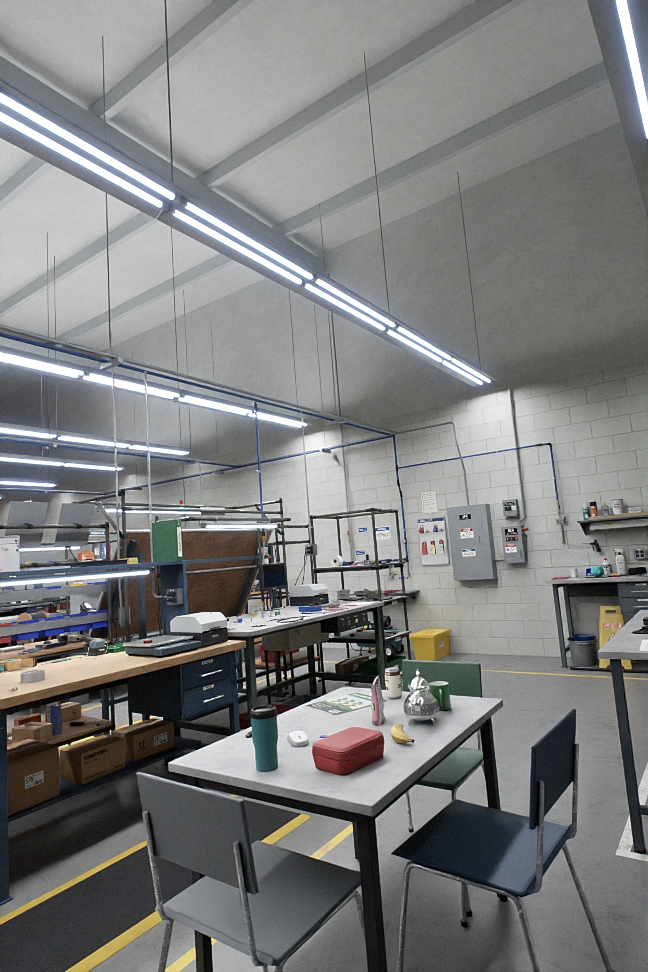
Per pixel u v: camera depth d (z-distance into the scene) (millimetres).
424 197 7765
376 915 1451
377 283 8381
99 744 3343
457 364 6335
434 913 2143
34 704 3296
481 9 4936
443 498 7496
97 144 2635
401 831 2792
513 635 6867
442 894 2258
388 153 6843
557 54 5589
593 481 6454
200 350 10529
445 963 1879
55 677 2903
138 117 6000
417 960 1903
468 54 5520
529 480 6868
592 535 6426
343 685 5969
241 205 7643
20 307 10063
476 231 7532
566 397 6677
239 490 9635
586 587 6362
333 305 4530
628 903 2109
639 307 6355
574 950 1891
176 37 5054
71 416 12913
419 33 5253
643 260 6359
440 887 2306
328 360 8815
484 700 2302
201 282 9671
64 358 11560
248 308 9879
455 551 7202
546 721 4295
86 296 9850
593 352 6608
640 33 2264
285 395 9276
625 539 6231
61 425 13135
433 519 7543
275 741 1730
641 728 3977
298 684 6172
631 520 6062
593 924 1783
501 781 3285
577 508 6535
